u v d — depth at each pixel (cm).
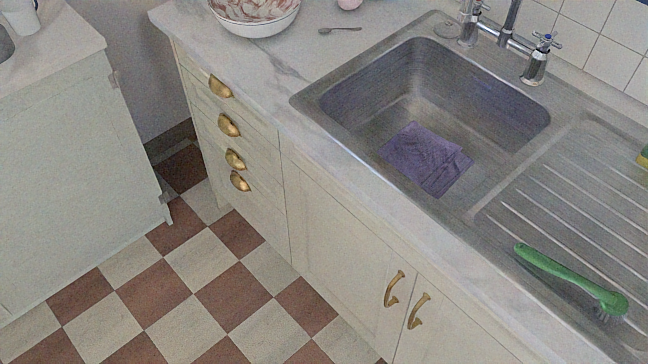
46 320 185.1
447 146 132.2
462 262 93.7
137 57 193.0
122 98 154.0
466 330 110.3
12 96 131.2
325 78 122.2
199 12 138.5
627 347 84.3
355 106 131.6
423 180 126.3
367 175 105.6
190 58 147.1
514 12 114.2
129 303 188.5
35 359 176.9
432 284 110.8
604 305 85.3
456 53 127.6
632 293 90.2
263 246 201.8
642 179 104.7
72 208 165.4
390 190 103.3
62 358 177.0
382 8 138.6
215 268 196.4
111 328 183.0
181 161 227.4
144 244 203.0
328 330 181.7
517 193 103.0
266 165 145.6
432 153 130.8
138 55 192.8
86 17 170.9
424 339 129.0
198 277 194.3
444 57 131.1
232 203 192.3
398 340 142.9
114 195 174.3
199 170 224.4
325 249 146.9
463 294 104.3
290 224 157.1
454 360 122.9
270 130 130.5
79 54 135.5
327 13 137.6
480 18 122.8
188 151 230.7
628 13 108.5
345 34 132.3
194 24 135.5
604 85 120.2
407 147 132.4
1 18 143.0
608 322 87.2
